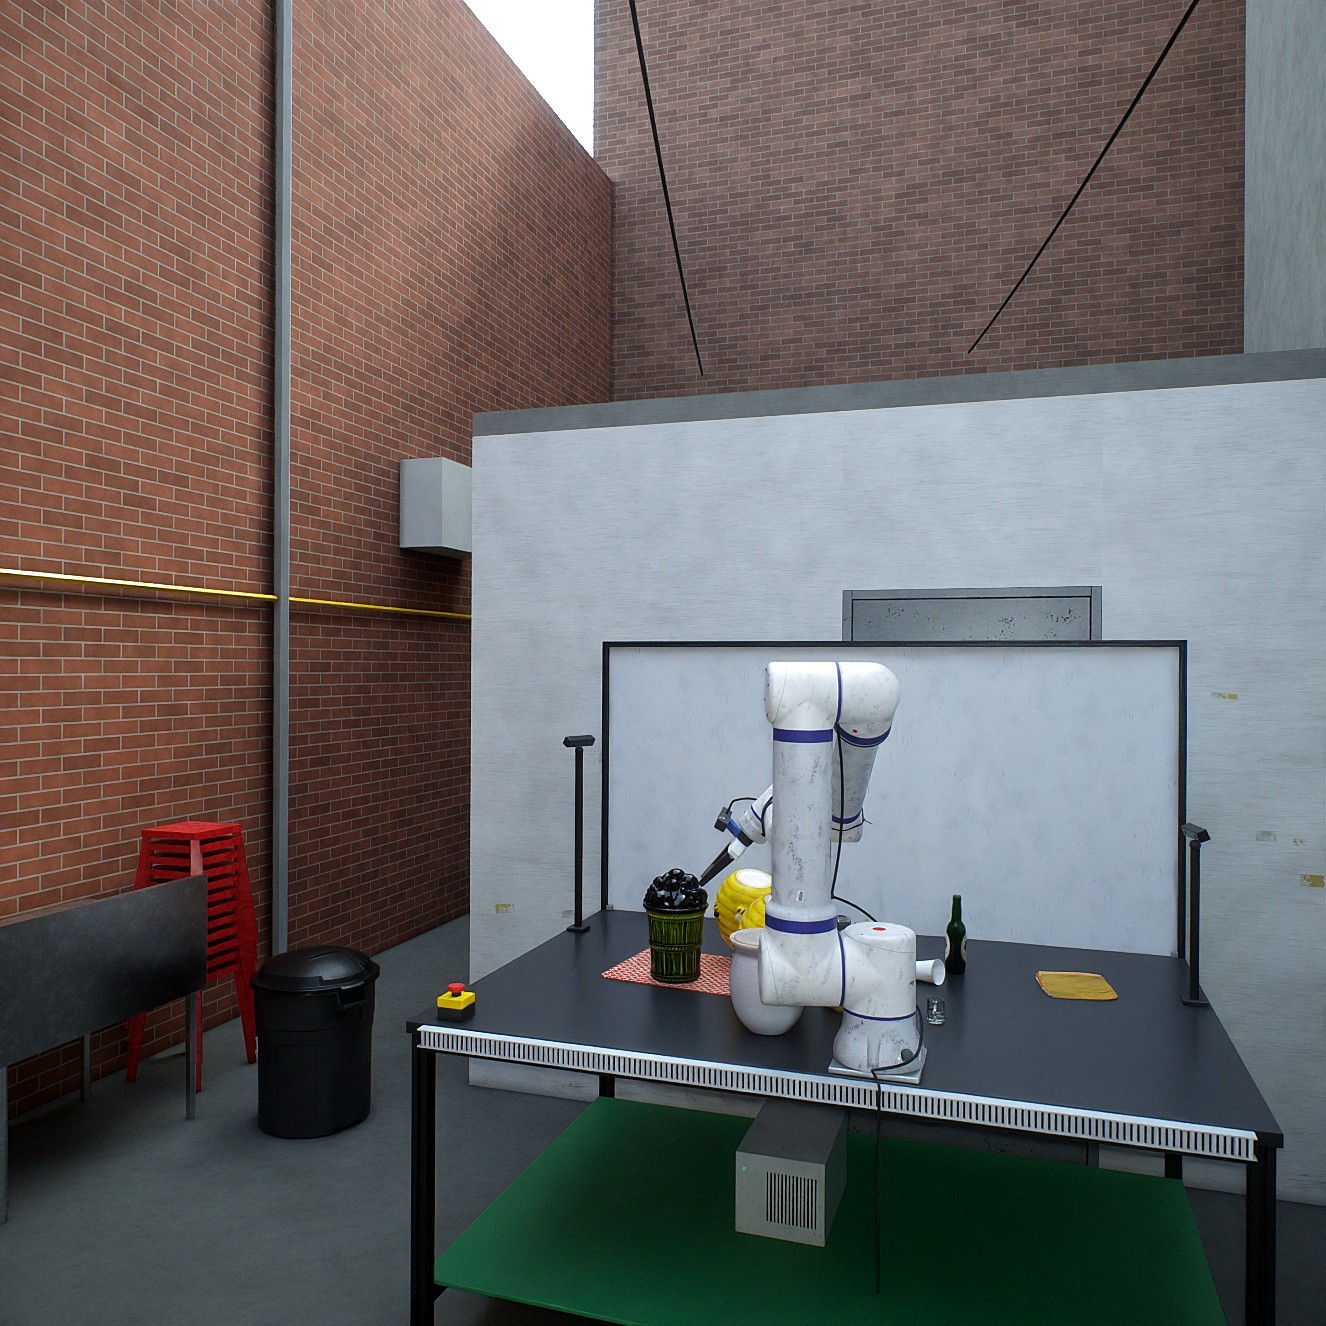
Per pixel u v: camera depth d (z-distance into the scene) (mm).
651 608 4229
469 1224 3358
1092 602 3724
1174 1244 2836
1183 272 8671
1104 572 3712
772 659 3657
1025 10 9051
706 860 3732
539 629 4380
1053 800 3366
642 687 3807
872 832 3550
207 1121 4104
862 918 3558
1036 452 3782
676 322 10012
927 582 3898
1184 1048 2462
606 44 10233
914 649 3506
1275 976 3548
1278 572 3546
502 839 4431
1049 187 8990
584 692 4318
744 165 9810
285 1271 3092
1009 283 9089
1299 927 3526
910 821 3509
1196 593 3622
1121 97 8817
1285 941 3539
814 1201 2821
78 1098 4314
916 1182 3170
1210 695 3609
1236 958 3584
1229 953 3590
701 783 3739
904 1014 2292
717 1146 3400
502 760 4431
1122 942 3304
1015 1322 2493
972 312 9183
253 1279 3051
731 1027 2588
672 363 10024
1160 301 8724
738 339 9826
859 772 2497
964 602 3860
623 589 4266
